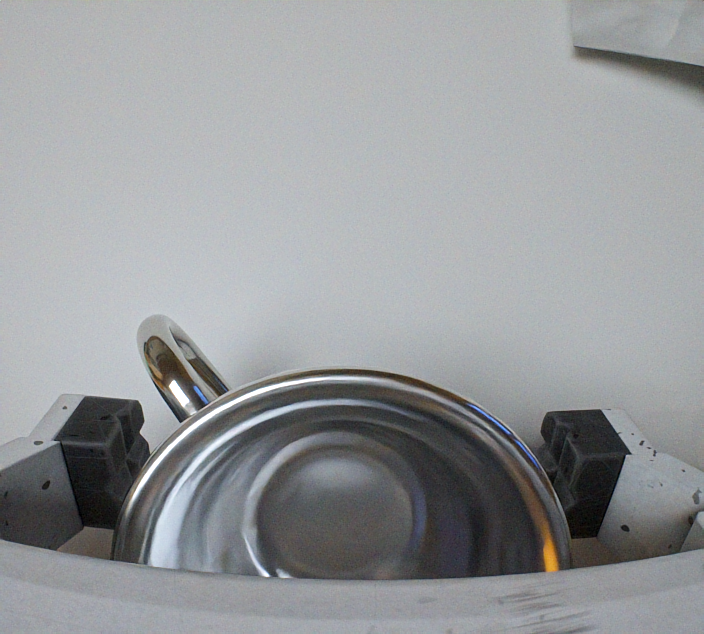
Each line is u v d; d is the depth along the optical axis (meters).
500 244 0.152
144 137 0.152
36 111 0.152
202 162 0.151
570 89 0.158
